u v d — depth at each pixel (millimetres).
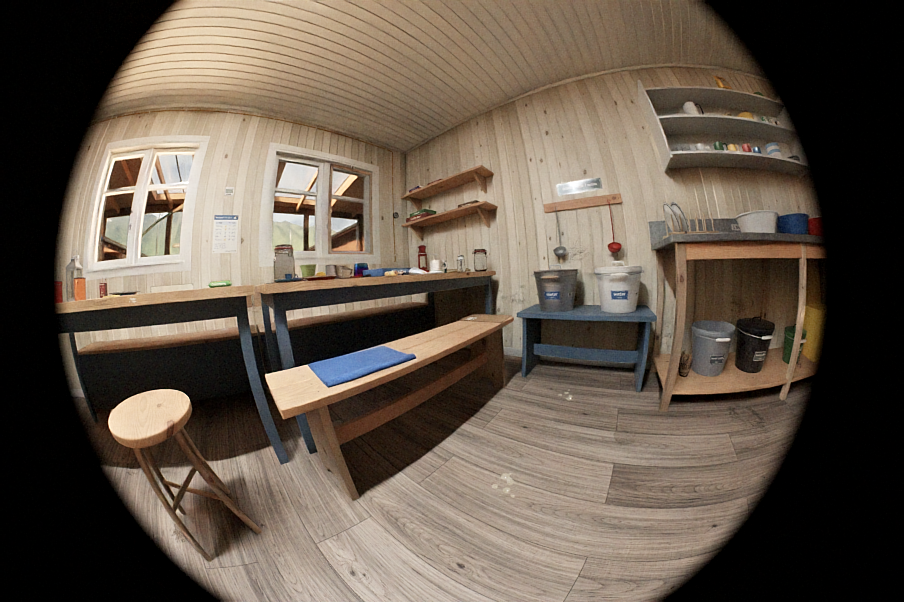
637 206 1136
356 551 304
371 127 2016
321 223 1909
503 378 1318
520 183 1716
